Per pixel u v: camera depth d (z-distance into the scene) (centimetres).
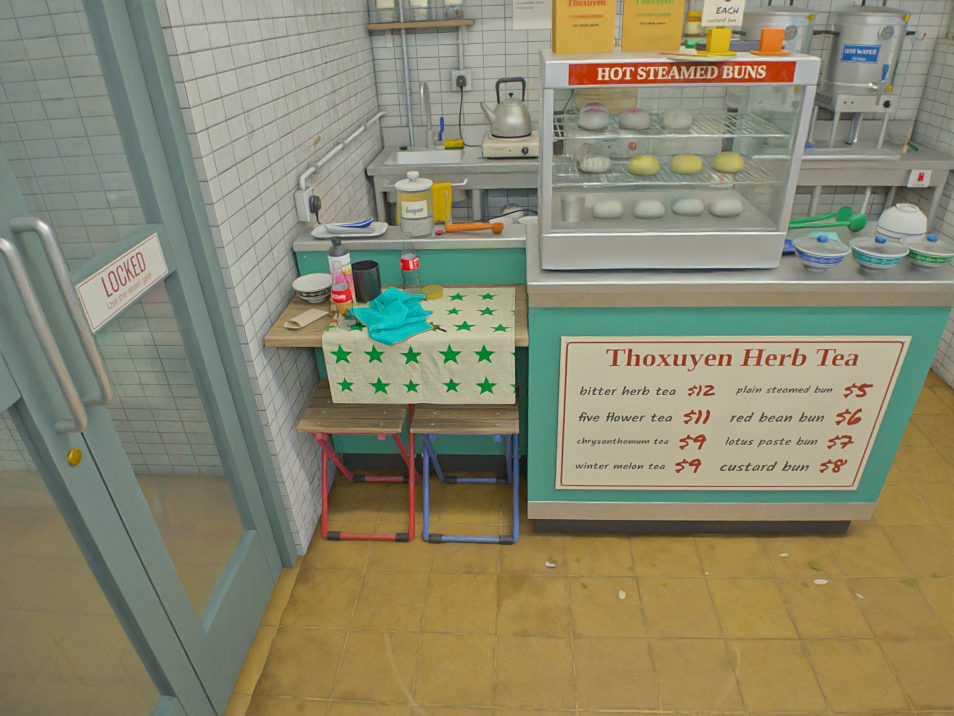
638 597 169.4
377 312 155.5
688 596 168.9
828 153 245.5
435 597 172.2
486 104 281.3
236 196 142.1
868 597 165.1
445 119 285.8
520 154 258.5
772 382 154.1
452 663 154.4
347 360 154.8
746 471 169.2
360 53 251.7
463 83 271.8
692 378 154.9
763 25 233.6
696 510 178.2
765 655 152.1
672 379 155.4
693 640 157.0
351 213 240.1
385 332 151.3
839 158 241.9
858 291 138.3
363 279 163.6
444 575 178.8
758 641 155.7
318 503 200.3
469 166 255.0
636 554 182.7
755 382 154.4
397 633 162.5
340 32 223.2
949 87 247.7
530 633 161.1
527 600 170.2
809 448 164.0
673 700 143.4
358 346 152.6
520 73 273.7
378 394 159.4
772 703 141.3
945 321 143.2
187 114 121.9
